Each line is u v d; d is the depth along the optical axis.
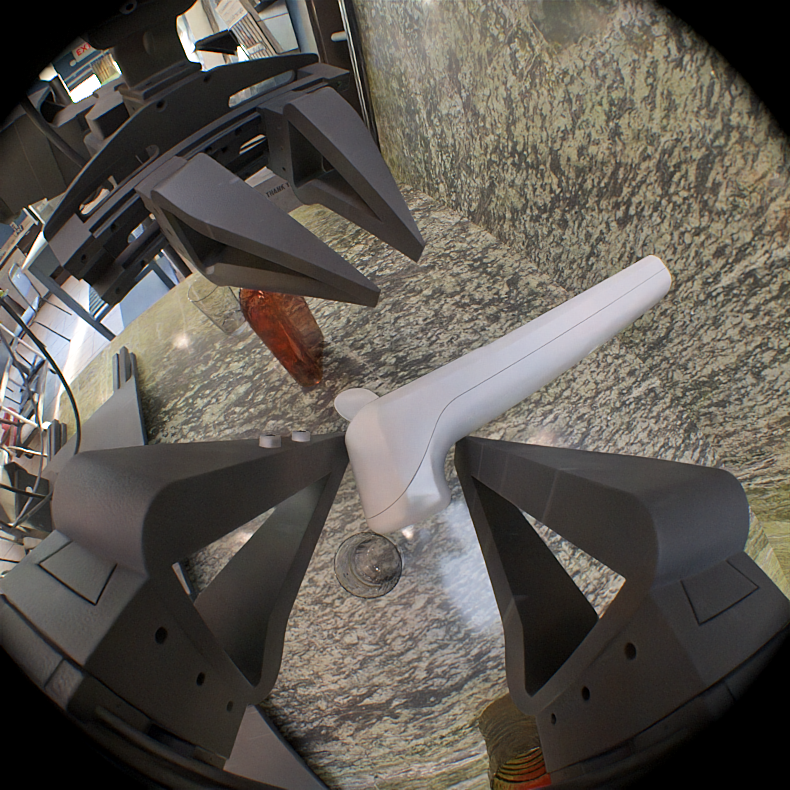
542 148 0.308
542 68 0.214
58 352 1.802
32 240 1.777
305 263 0.084
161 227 0.090
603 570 0.274
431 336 0.439
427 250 0.519
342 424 0.399
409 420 0.074
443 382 0.077
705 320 0.245
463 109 0.358
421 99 0.403
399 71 0.380
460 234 0.530
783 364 0.159
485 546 0.067
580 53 0.164
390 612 0.293
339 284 0.092
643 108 0.162
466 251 0.507
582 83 0.194
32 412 1.341
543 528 0.310
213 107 0.084
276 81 0.791
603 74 0.166
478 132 0.373
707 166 0.146
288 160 0.108
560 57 0.185
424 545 0.322
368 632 0.284
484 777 0.169
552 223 0.385
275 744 0.185
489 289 0.464
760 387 0.198
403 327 0.451
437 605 0.290
